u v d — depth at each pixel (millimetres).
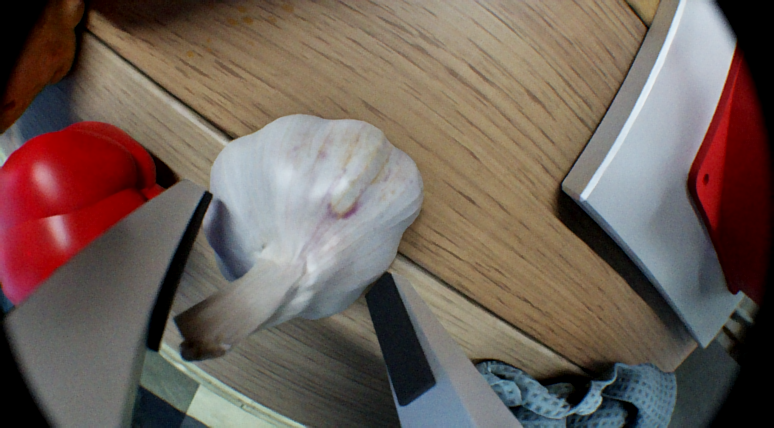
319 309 71
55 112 94
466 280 114
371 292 76
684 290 94
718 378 409
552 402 94
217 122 97
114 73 89
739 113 53
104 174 63
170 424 1809
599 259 108
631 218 83
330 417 153
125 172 70
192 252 117
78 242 54
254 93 93
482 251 109
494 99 90
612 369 106
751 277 62
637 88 72
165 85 92
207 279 121
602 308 118
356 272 68
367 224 65
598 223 97
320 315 75
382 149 67
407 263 114
